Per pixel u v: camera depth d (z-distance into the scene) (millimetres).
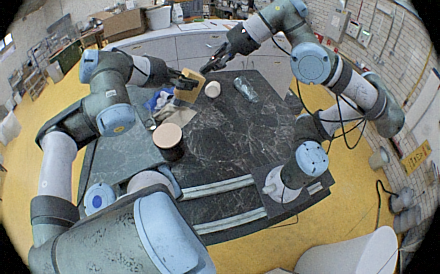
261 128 661
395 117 124
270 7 213
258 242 996
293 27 218
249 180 476
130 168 509
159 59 289
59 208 68
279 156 571
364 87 151
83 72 156
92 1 4362
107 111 161
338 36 1704
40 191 64
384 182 1202
